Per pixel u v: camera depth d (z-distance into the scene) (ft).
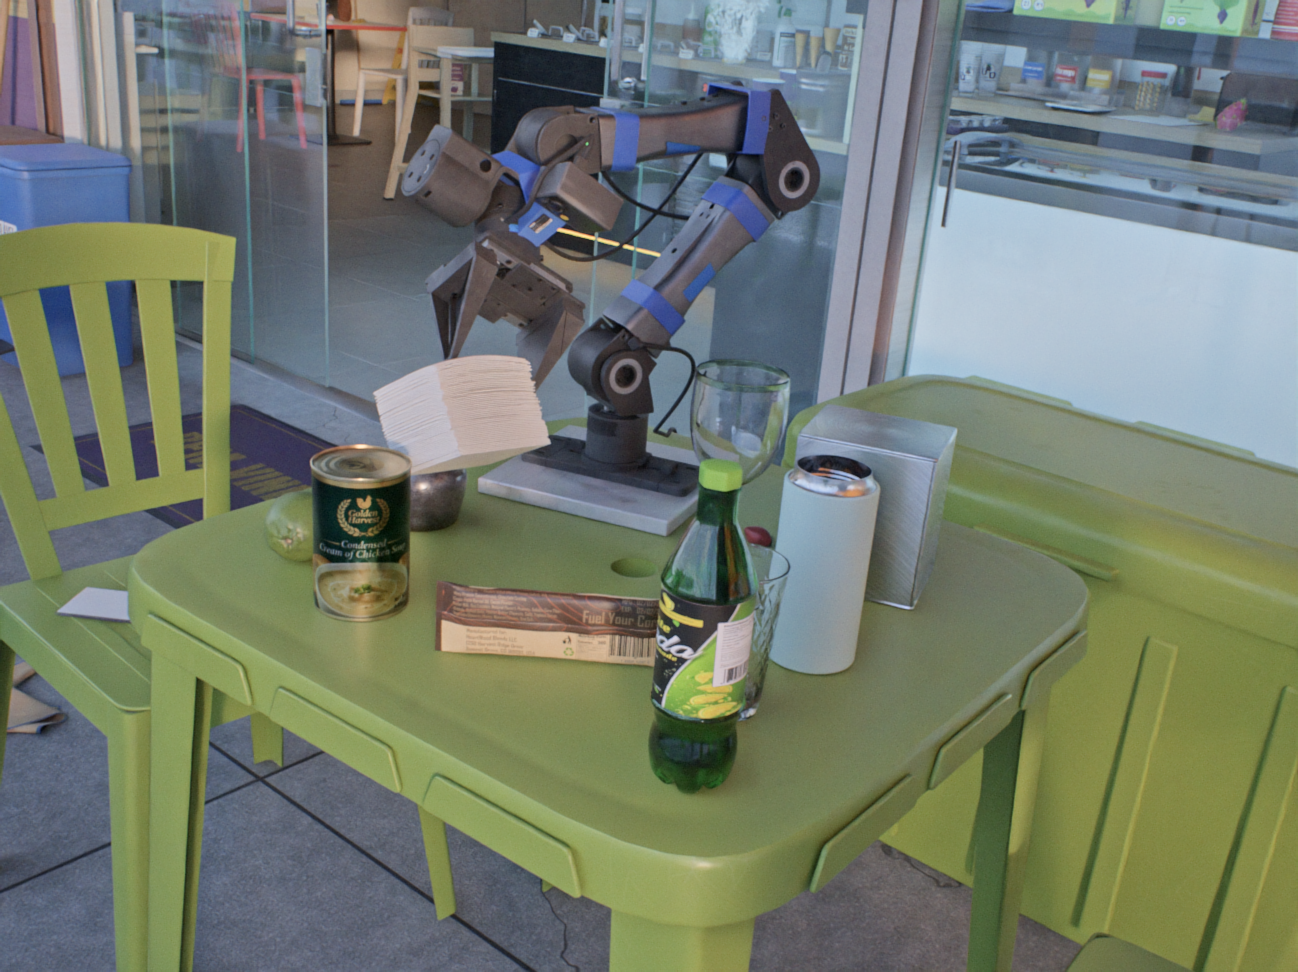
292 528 3.828
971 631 3.902
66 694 5.085
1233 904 5.674
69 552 9.212
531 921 6.104
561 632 3.473
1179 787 5.741
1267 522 5.747
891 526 3.926
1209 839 5.713
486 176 4.040
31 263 5.500
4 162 11.860
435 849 5.943
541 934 6.028
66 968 5.581
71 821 6.487
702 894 2.812
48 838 6.353
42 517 5.621
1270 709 5.398
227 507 6.209
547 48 19.127
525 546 4.188
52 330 12.459
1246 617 5.337
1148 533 5.591
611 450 4.605
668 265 4.517
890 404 6.893
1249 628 5.340
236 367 13.418
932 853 6.696
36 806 6.572
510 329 15.690
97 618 5.355
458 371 3.728
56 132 14.375
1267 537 5.579
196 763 4.300
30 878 6.080
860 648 3.740
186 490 6.063
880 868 6.697
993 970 4.778
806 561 3.458
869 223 8.083
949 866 6.648
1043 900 6.339
